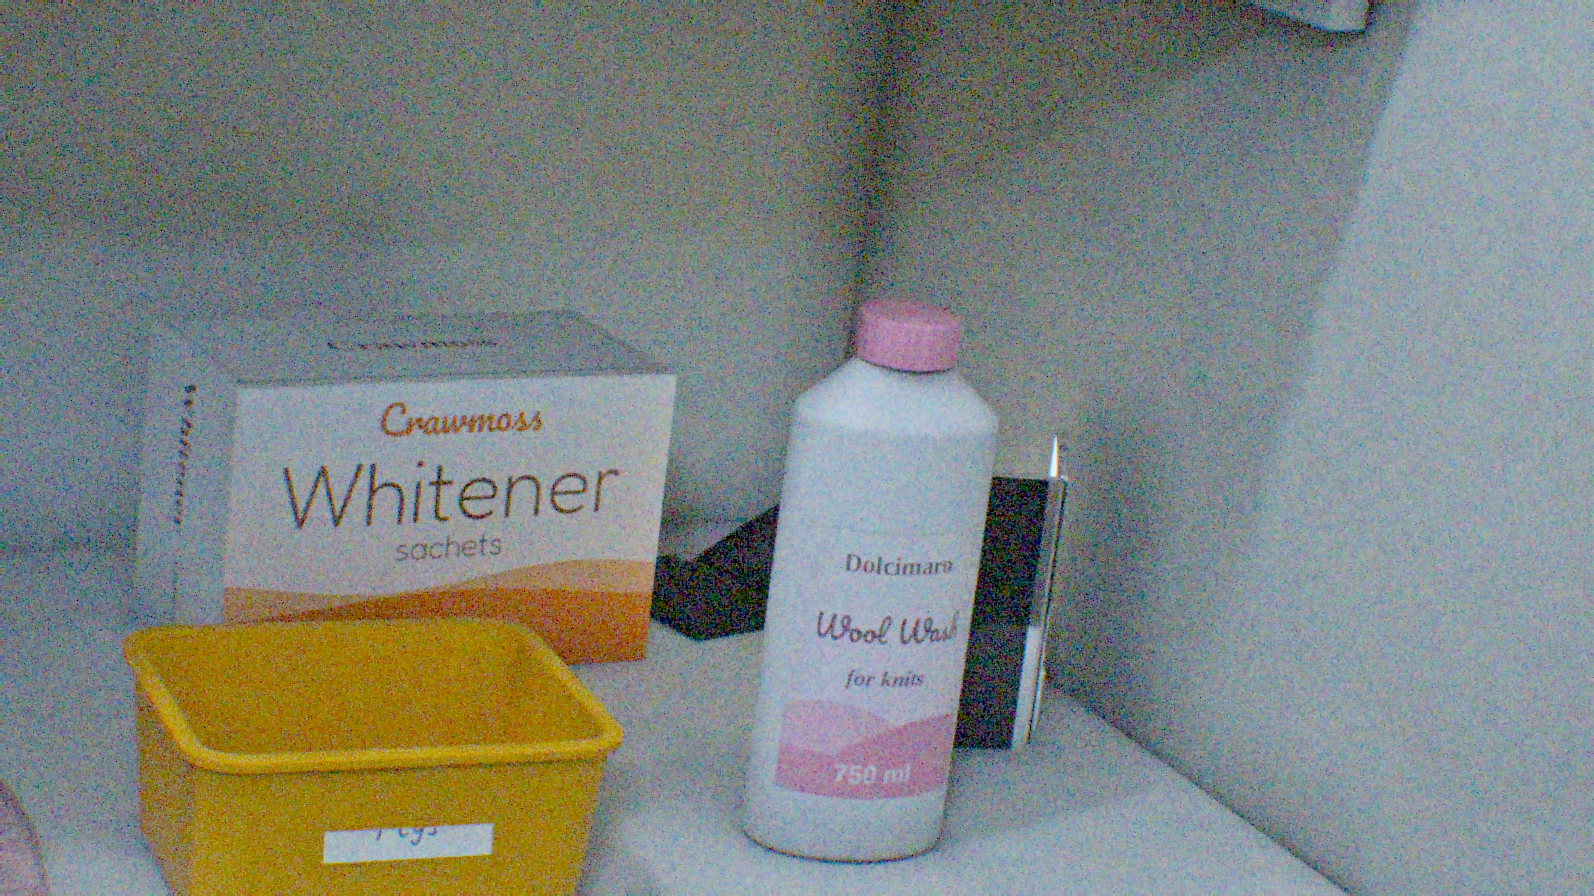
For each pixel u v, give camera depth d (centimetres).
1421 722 129.1
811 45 162.4
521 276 159.4
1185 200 142.2
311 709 126.6
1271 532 137.3
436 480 140.2
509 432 141.2
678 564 159.1
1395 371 130.0
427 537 140.8
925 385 125.7
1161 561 144.4
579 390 142.3
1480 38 125.0
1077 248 149.7
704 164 161.9
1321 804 134.8
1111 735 146.1
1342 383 132.9
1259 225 137.5
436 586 141.8
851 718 127.9
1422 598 128.9
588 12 156.8
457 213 157.0
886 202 164.6
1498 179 124.3
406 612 141.4
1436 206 127.5
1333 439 133.5
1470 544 126.3
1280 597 136.9
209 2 148.6
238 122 150.9
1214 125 140.2
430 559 141.2
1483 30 124.9
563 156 158.5
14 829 122.5
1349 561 132.8
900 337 124.8
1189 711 142.8
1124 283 146.4
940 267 160.3
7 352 149.4
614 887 125.2
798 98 163.0
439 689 128.4
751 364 166.4
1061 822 136.2
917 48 161.6
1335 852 134.1
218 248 152.3
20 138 146.7
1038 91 152.2
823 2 162.0
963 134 158.1
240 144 151.2
